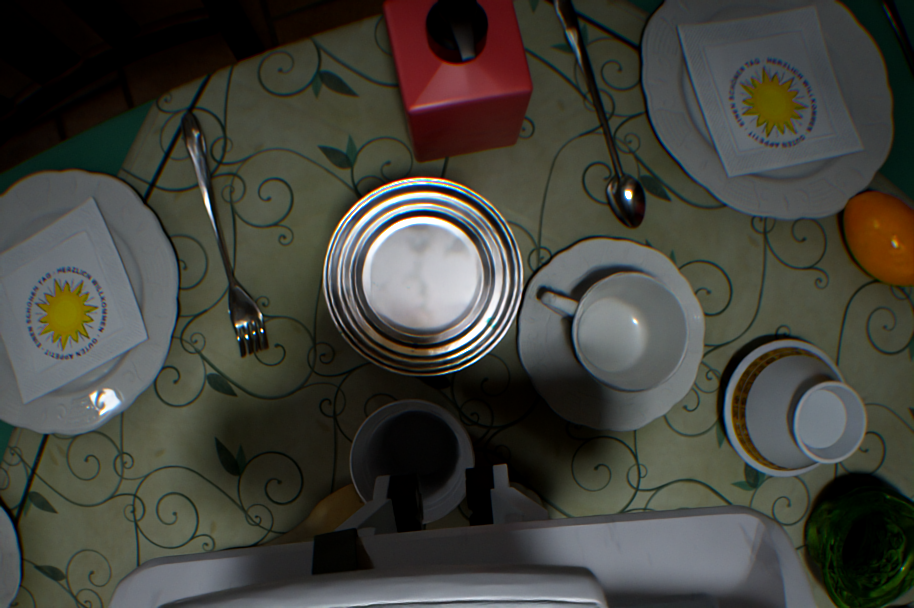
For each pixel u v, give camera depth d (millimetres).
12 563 607
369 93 503
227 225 537
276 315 558
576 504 597
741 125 491
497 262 361
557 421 577
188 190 528
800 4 449
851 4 457
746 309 544
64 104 1138
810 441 483
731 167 496
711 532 205
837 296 536
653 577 195
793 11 452
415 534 222
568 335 550
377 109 507
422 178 347
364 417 581
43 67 575
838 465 578
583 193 522
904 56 467
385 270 364
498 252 359
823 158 492
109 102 1139
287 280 550
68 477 601
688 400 568
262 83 501
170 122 511
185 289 553
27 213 520
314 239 539
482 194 526
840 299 536
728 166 495
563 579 95
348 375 571
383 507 251
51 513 611
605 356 547
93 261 537
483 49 378
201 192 521
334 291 368
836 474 581
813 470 581
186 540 616
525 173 519
